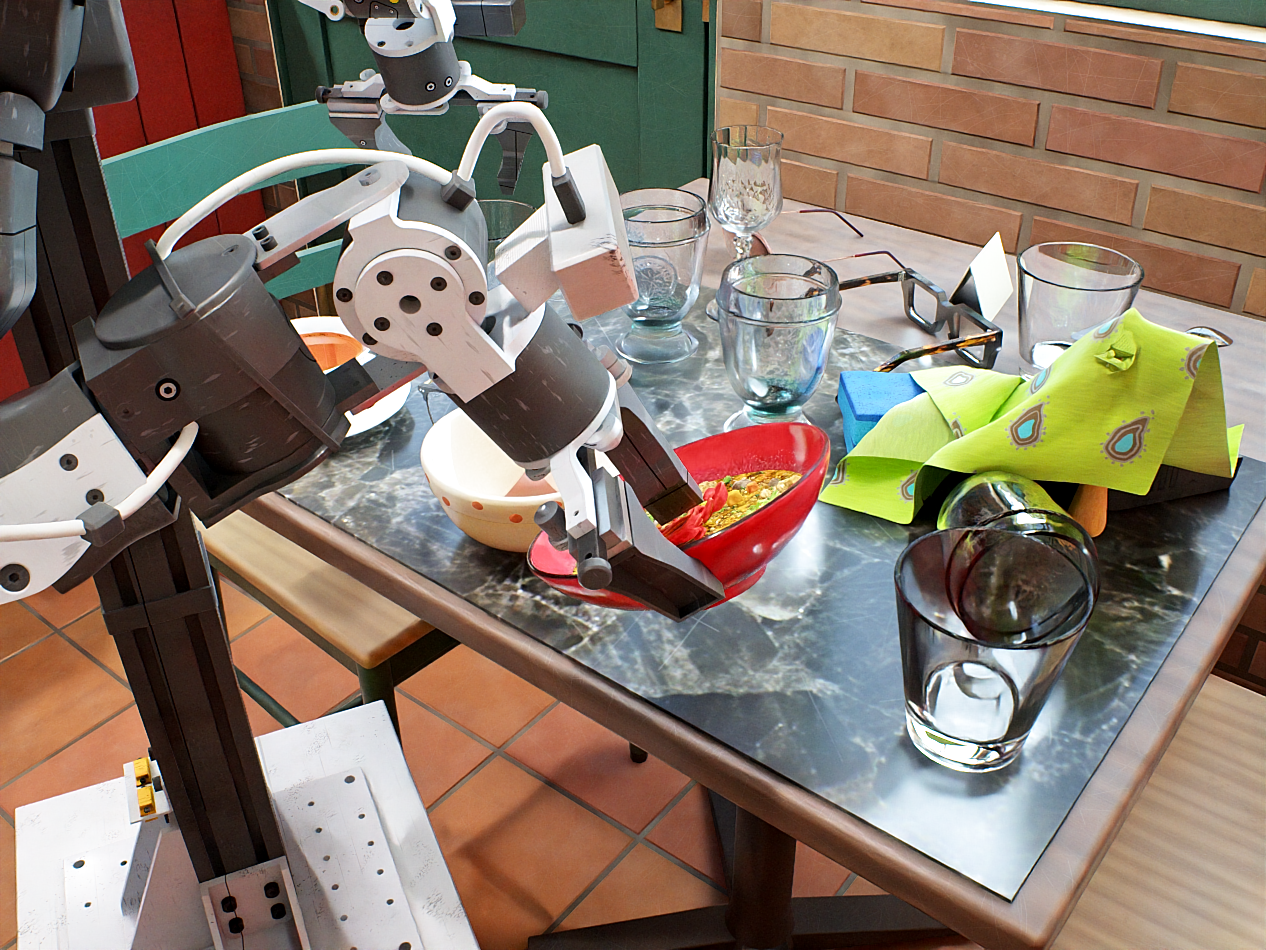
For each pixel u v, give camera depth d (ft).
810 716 2.145
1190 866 2.982
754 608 2.405
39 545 1.284
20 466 1.279
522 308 1.529
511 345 1.488
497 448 2.739
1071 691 2.184
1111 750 2.069
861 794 1.988
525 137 2.862
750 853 4.106
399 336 1.428
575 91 5.773
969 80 4.435
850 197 4.980
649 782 5.244
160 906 2.634
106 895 2.884
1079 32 4.099
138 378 1.299
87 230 1.888
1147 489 2.437
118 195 3.972
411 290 1.392
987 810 1.952
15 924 4.640
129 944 2.743
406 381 1.507
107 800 3.186
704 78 5.230
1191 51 3.902
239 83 7.193
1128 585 2.443
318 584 4.032
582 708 2.273
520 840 4.984
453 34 2.849
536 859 4.899
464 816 5.097
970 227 4.695
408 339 1.432
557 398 1.543
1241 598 2.418
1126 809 1.981
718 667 2.259
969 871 1.850
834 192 5.018
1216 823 3.095
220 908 2.686
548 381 1.530
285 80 7.072
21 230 1.311
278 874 2.707
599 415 1.587
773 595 2.438
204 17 6.858
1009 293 3.664
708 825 5.035
